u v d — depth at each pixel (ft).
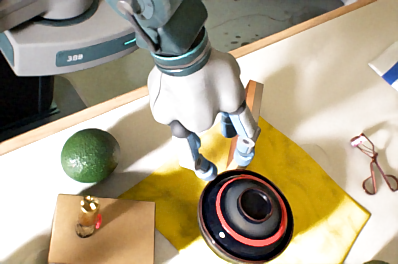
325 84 2.922
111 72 6.265
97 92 6.021
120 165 2.198
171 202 2.164
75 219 1.842
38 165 2.080
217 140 2.435
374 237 2.394
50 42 2.478
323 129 2.706
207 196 1.989
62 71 2.684
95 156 1.900
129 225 1.892
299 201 2.377
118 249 1.826
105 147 1.944
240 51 2.860
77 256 1.767
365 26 3.388
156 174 2.222
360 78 3.052
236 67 1.632
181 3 1.400
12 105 4.242
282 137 2.576
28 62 2.533
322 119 2.747
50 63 2.591
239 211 1.911
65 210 1.850
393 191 2.593
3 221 1.904
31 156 2.093
